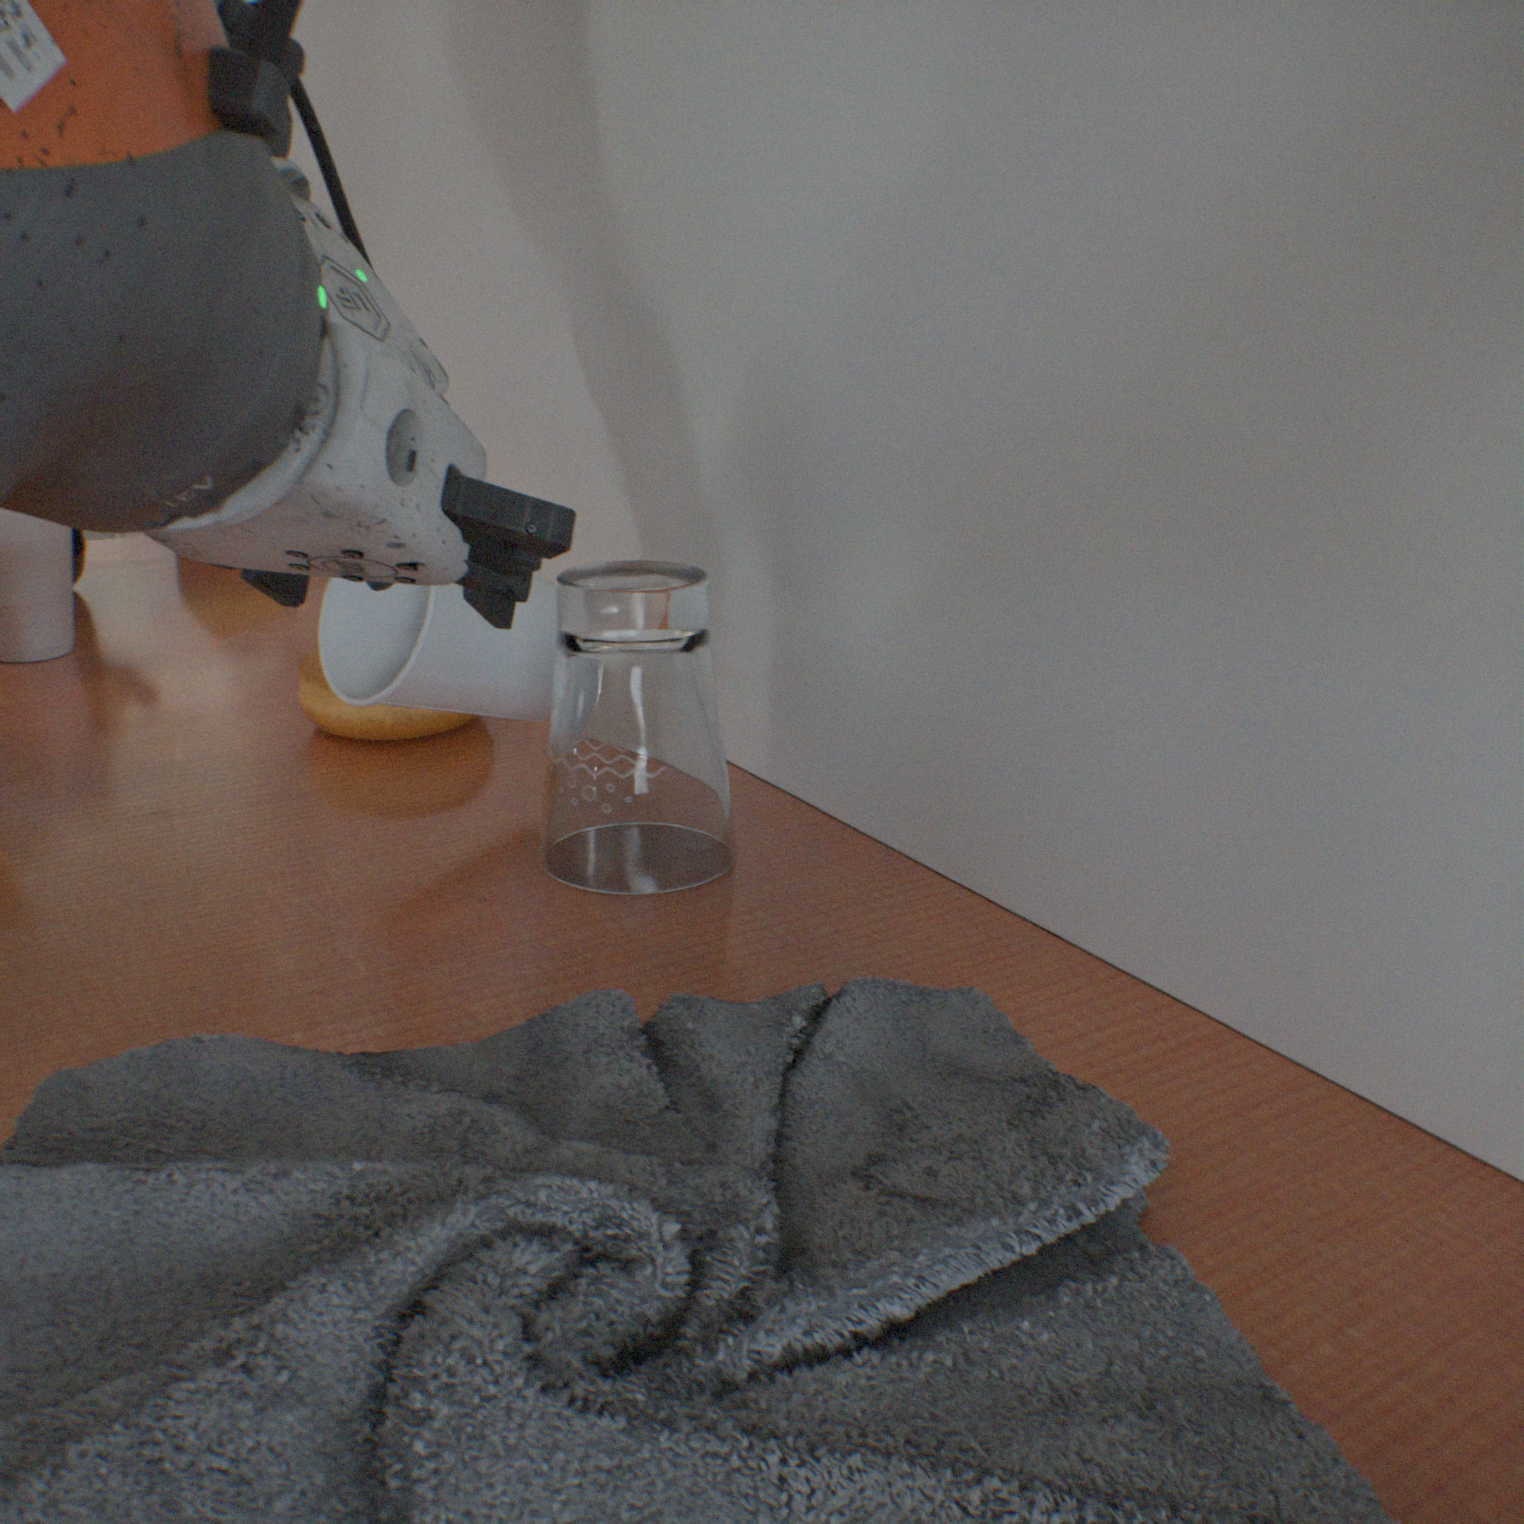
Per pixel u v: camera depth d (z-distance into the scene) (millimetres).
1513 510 343
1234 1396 292
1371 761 388
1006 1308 311
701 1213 321
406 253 927
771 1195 332
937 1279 308
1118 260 434
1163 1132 392
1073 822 491
